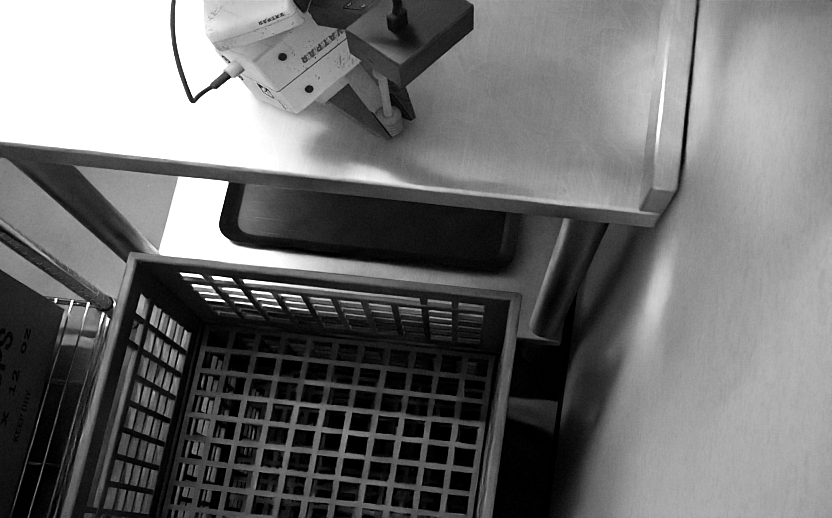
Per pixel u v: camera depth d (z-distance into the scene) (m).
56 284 1.800
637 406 0.858
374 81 0.864
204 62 0.919
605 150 0.882
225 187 1.591
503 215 1.561
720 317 0.600
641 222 0.888
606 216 0.884
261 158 0.889
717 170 0.676
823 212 0.436
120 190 1.853
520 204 0.882
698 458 0.600
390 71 0.681
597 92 0.899
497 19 0.925
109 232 1.249
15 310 1.457
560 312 1.349
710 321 0.626
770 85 0.566
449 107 0.899
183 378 1.167
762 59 0.595
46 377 1.602
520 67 0.909
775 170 0.527
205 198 1.586
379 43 0.670
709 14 0.803
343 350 1.311
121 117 0.905
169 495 1.142
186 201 1.585
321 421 1.163
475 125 0.893
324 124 0.897
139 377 1.019
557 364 1.731
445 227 1.558
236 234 1.558
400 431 1.157
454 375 1.175
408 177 0.879
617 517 0.873
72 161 0.921
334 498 1.136
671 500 0.659
